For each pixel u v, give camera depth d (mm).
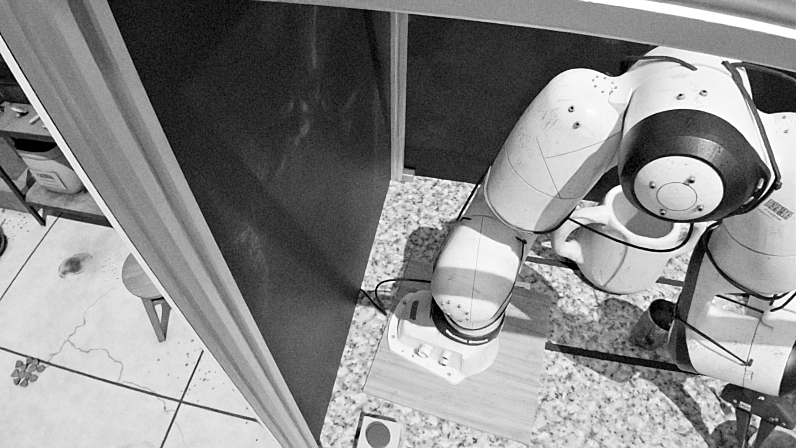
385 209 1182
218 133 334
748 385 578
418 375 911
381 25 827
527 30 890
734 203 360
